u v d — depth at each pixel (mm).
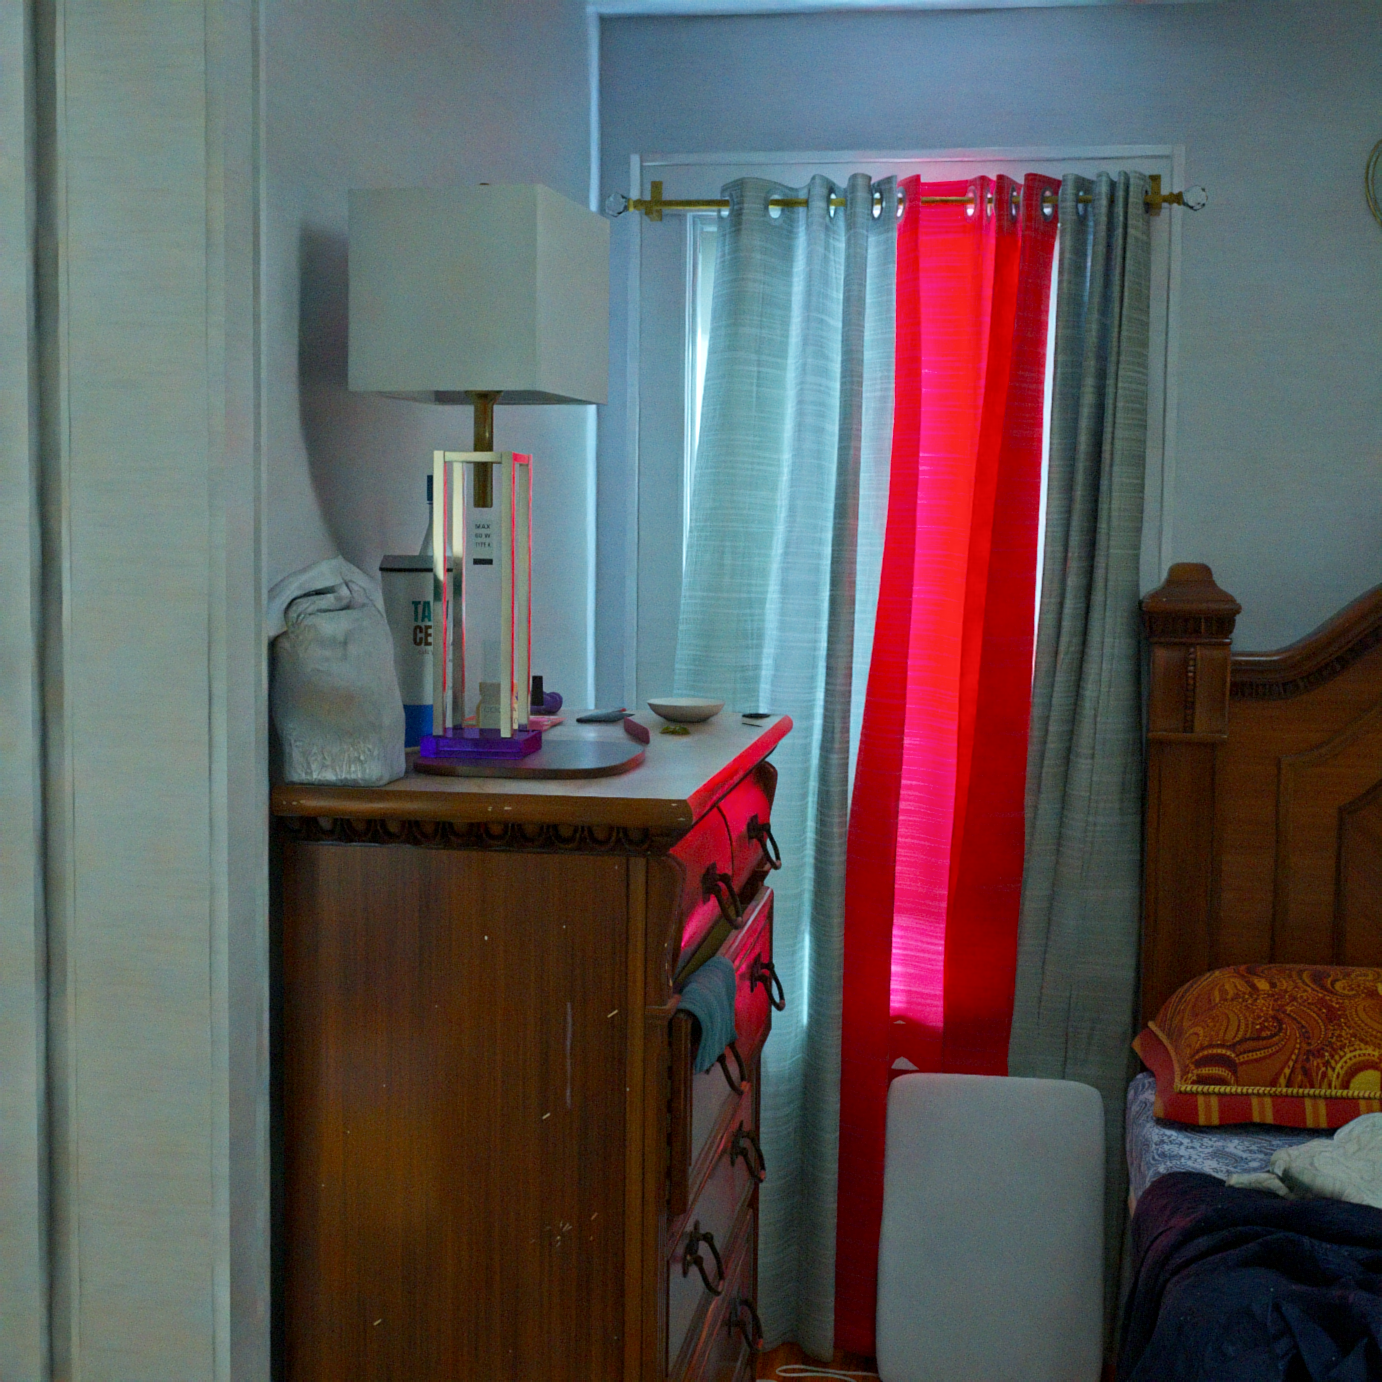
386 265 2139
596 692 3859
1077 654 3644
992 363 3556
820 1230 3694
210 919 1986
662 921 2055
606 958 2067
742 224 3612
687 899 2146
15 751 2001
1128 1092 3466
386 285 2141
